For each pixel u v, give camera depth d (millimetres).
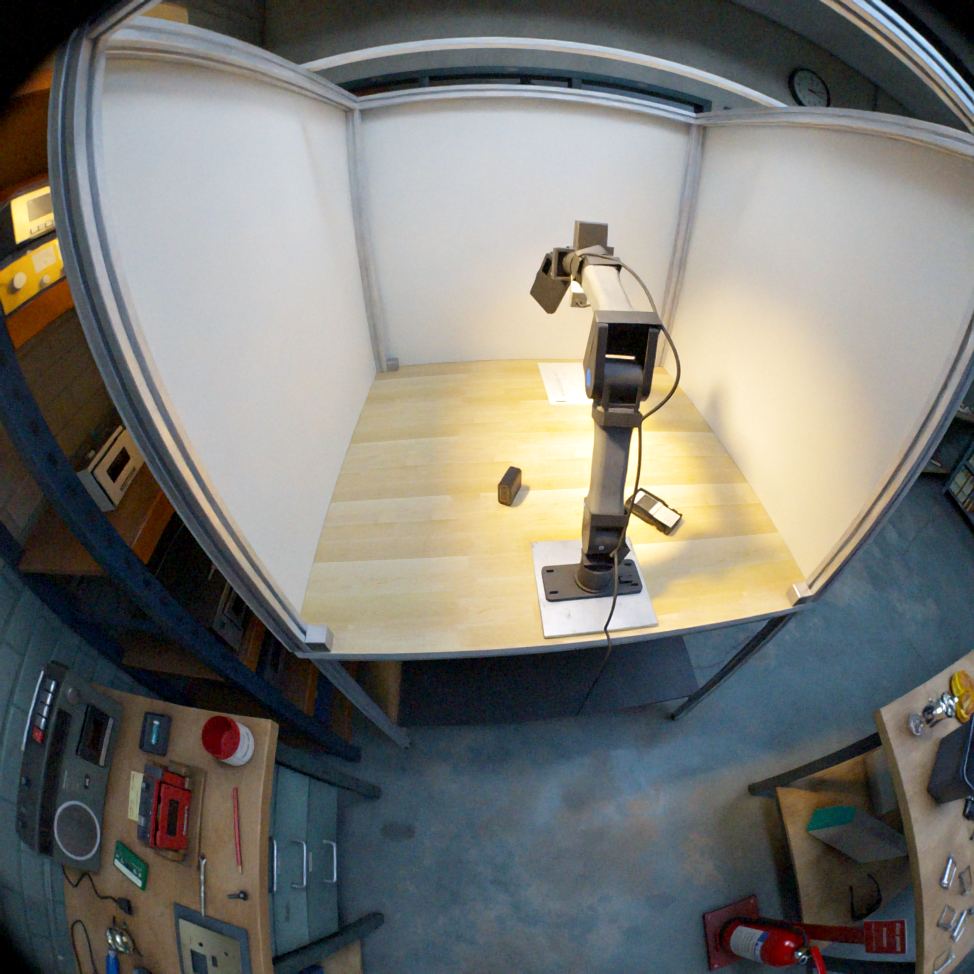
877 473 546
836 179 429
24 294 181
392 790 1194
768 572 786
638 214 1030
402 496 918
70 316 465
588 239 625
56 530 420
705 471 1010
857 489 603
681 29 772
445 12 736
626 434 573
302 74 357
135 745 483
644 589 748
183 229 293
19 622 363
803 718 1336
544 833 1115
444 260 1115
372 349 1278
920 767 494
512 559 804
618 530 659
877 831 636
